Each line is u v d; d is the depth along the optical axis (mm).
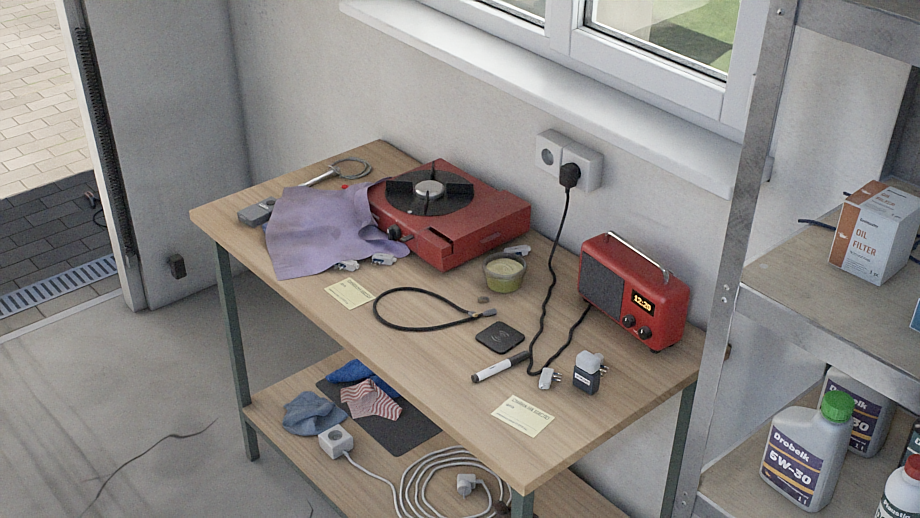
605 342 2108
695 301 2142
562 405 1951
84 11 2956
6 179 4316
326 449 2715
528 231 2448
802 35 1705
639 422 2446
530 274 2303
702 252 2072
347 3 2505
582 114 2024
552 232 2420
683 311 2030
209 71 3298
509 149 2423
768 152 1888
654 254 2182
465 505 2584
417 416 2844
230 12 3240
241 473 2959
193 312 3578
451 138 2586
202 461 2996
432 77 2548
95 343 3434
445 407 1944
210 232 2457
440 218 2328
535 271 2313
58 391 3238
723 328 1447
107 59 3048
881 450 1725
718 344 1467
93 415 3150
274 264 2323
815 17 1152
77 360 3362
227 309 2664
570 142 2227
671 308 1999
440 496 2607
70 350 3403
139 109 3194
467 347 2090
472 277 2291
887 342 1297
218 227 2450
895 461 1704
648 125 1988
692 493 1643
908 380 1245
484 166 2525
